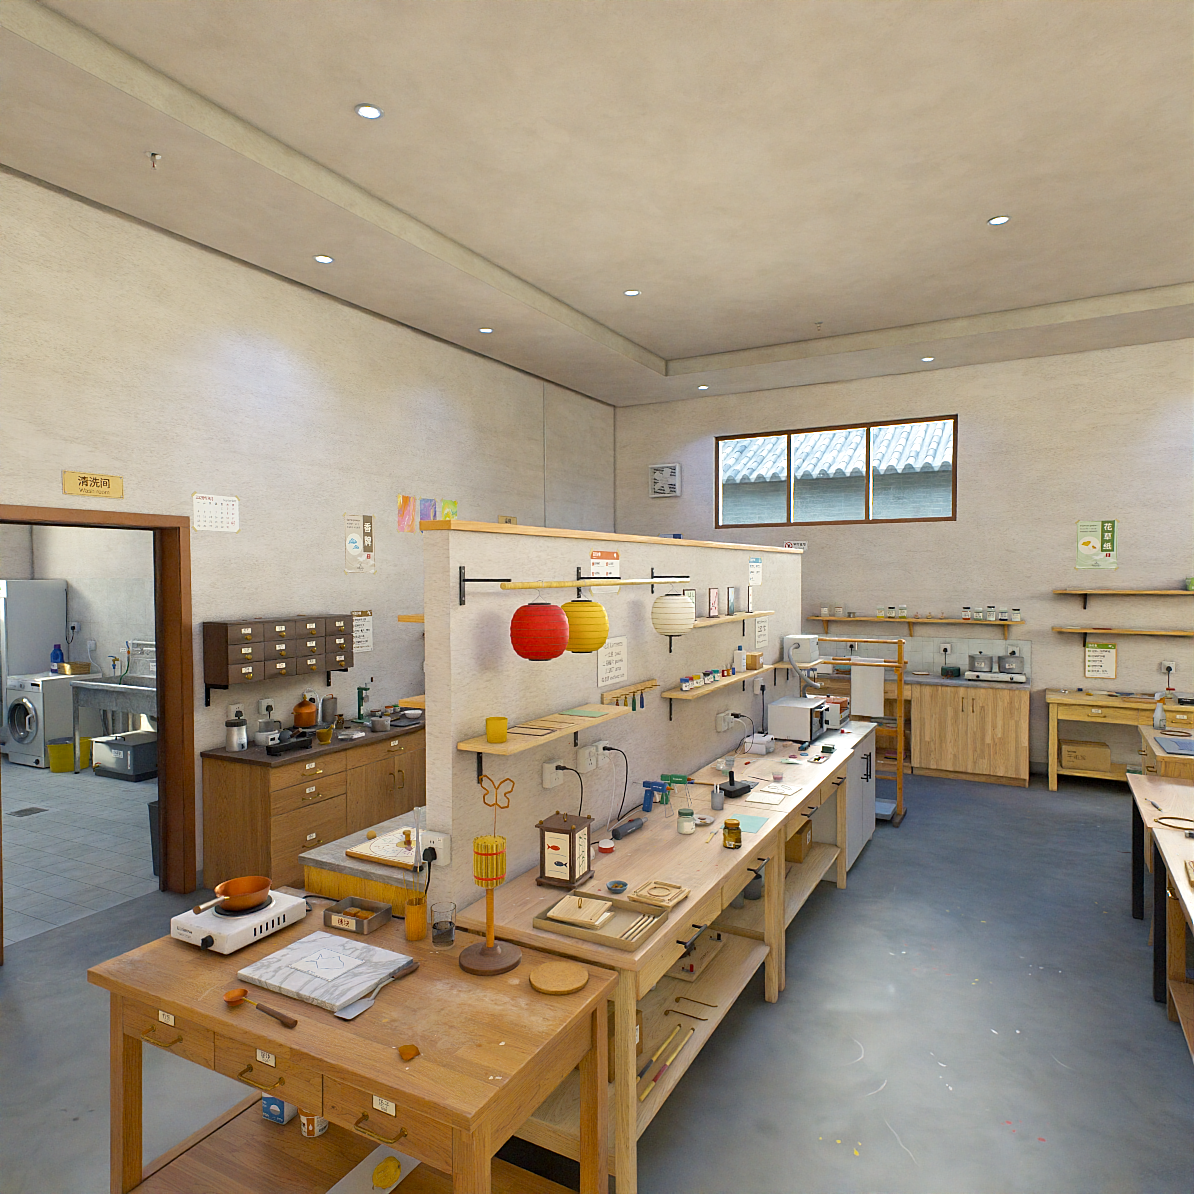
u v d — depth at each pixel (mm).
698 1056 3107
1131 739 7034
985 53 3227
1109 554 7065
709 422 8764
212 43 3144
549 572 2943
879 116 3645
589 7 2938
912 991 3584
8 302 3896
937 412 7679
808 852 4623
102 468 4273
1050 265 5444
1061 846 5457
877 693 6203
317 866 2797
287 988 2056
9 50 2971
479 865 2181
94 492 4234
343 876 2753
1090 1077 3002
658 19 3002
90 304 4218
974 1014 3406
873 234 4898
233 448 4947
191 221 4345
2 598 8034
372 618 5980
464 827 2524
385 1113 1771
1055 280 5725
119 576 8088
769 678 5363
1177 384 6810
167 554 4685
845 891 4681
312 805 4767
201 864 4799
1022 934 4147
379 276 5121
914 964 3826
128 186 3966
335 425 5651
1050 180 4269
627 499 9267
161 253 4548
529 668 2834
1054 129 3784
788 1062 3071
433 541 2471
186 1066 3083
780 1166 2547
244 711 5035
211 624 4737
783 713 4951
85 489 4196
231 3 2928
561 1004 2002
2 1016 3460
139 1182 2278
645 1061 2678
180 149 3620
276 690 5242
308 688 5236
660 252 5134
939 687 7185
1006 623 7277
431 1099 1653
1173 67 3351
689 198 4404
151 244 4499
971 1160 2581
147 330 4479
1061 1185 2487
